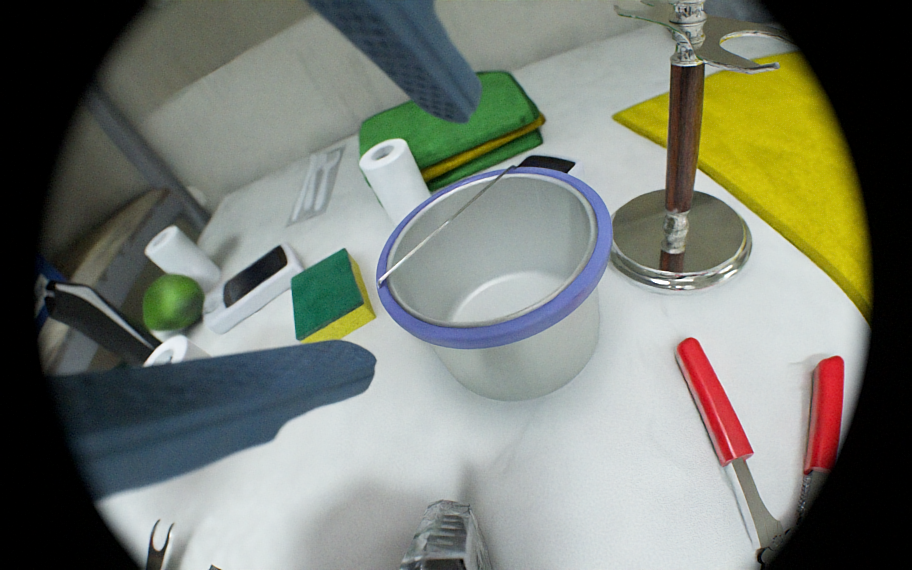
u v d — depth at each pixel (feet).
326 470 0.704
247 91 1.671
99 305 0.881
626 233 0.784
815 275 0.611
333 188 1.546
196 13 1.385
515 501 0.562
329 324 0.888
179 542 0.688
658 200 0.815
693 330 0.640
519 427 0.638
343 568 0.571
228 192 2.030
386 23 0.198
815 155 0.776
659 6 0.529
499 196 0.716
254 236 1.514
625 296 0.736
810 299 0.588
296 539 0.628
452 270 0.812
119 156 1.758
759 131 0.898
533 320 0.449
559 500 0.541
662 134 1.017
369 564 0.564
